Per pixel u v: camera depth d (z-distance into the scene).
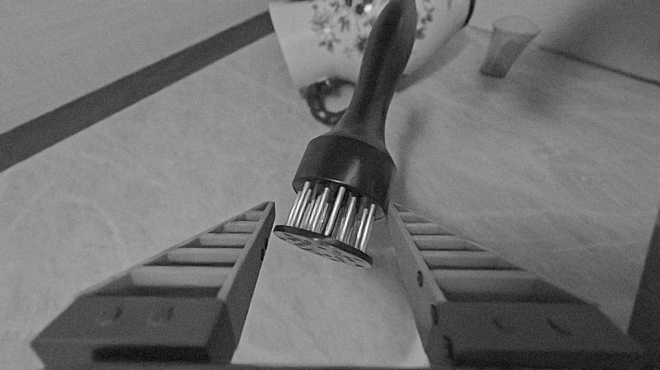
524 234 0.313
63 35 0.446
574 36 0.504
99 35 0.480
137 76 0.540
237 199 0.356
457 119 0.429
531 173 0.362
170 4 0.533
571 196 0.339
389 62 0.148
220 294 0.069
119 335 0.059
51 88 0.471
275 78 0.514
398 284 0.286
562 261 0.293
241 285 0.080
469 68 0.508
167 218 0.344
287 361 0.250
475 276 0.076
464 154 0.386
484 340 0.058
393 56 0.150
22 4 0.397
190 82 0.517
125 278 0.078
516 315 0.063
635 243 0.301
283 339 0.260
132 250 0.320
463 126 0.419
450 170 0.370
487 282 0.077
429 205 0.340
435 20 0.358
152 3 0.511
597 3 0.459
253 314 0.274
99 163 0.404
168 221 0.341
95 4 0.454
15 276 0.307
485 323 0.061
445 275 0.077
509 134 0.405
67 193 0.373
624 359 0.056
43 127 0.460
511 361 0.058
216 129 0.437
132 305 0.066
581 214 0.324
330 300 0.279
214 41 0.611
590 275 0.283
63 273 0.307
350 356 0.250
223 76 0.524
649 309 0.265
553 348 0.056
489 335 0.059
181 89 0.505
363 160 0.113
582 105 0.436
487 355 0.057
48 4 0.416
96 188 0.376
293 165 0.387
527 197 0.341
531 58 0.519
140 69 0.555
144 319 0.063
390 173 0.121
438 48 0.402
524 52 0.532
